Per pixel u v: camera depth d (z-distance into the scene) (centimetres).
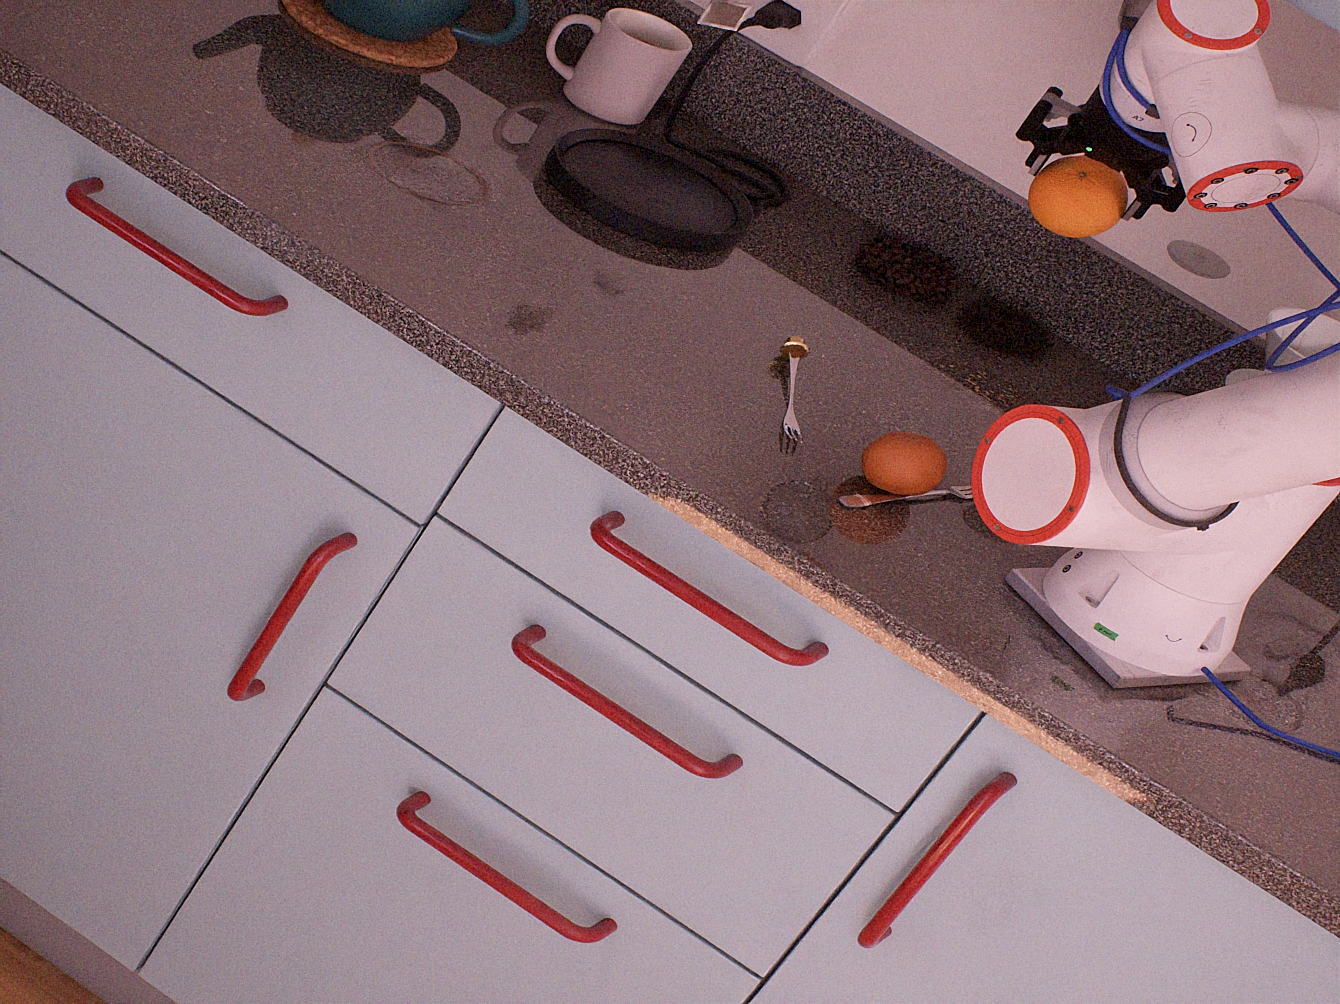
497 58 303.2
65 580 284.5
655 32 302.7
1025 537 236.0
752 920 262.4
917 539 256.0
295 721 277.9
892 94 301.3
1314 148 236.2
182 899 291.6
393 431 262.7
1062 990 250.9
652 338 267.4
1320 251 287.2
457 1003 279.8
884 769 251.8
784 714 254.3
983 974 253.8
